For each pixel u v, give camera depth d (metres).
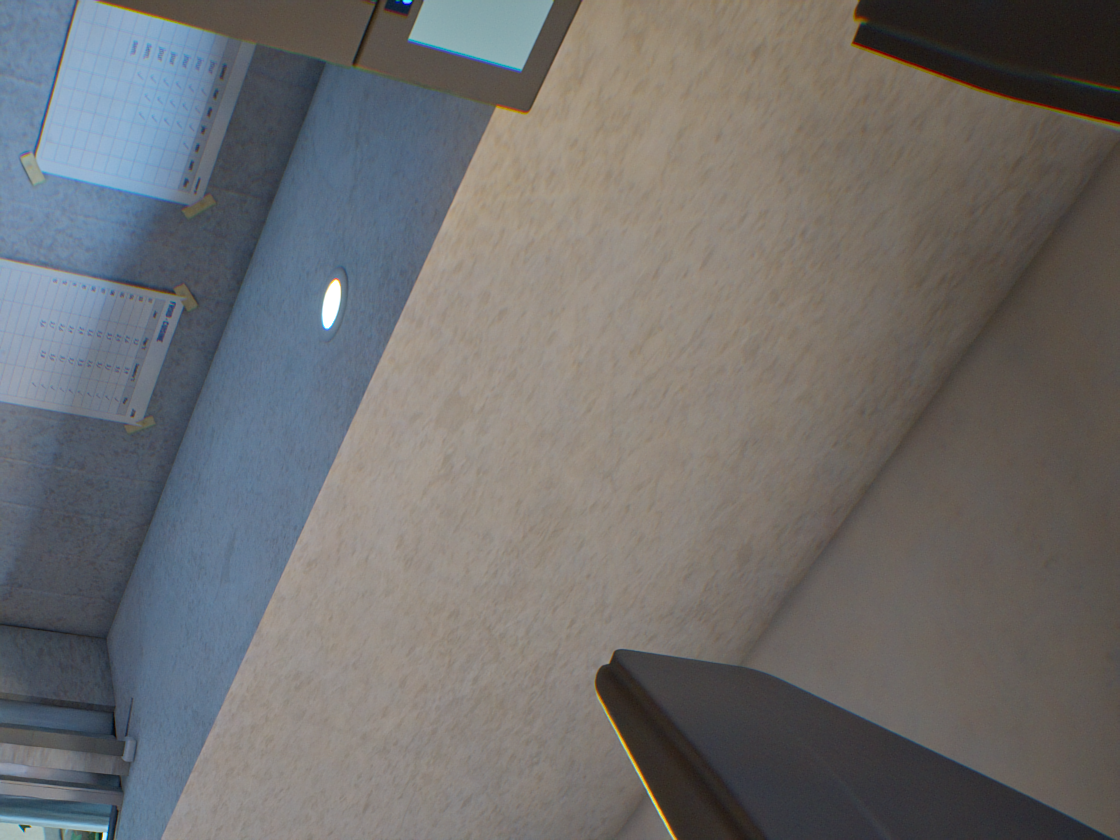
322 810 2.425
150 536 2.617
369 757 2.360
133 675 2.622
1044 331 1.898
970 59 0.087
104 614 2.744
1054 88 0.082
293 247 2.175
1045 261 1.908
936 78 1.744
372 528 2.061
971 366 1.996
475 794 2.453
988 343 1.975
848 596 2.151
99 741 2.559
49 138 2.150
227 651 2.244
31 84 2.099
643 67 1.685
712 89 1.714
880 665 2.084
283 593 2.114
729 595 2.240
